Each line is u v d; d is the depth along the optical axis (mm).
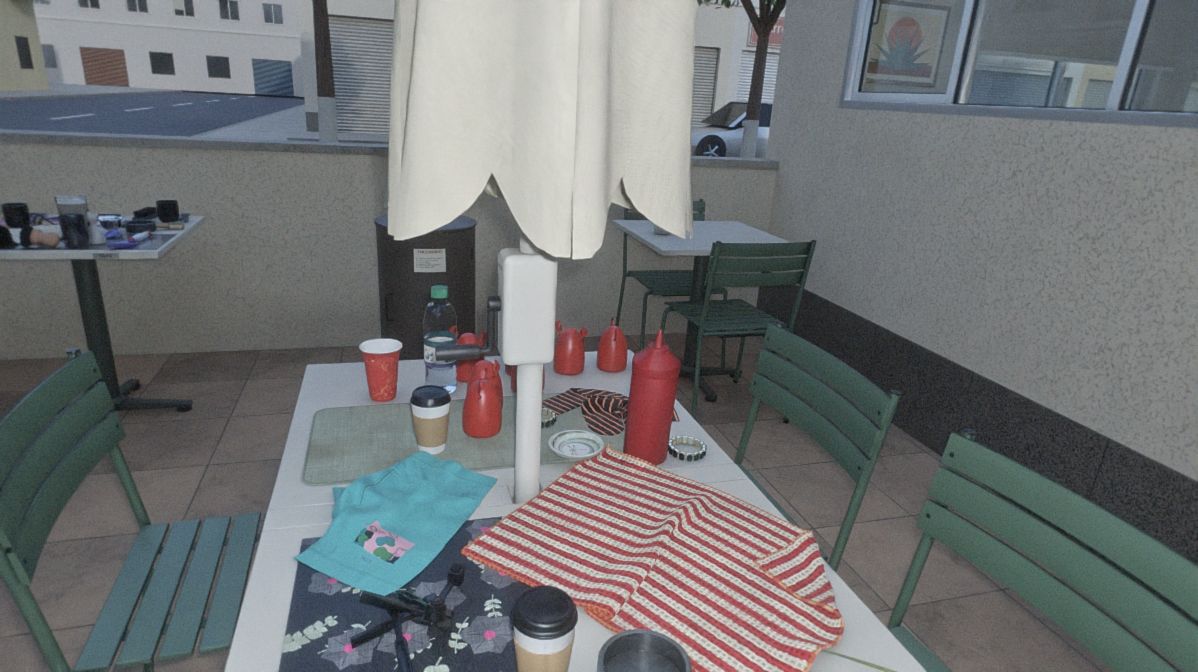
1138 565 948
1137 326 2144
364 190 3490
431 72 745
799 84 3829
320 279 3573
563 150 731
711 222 3644
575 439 1239
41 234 2335
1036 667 1824
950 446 1216
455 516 1016
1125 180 2162
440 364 1390
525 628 677
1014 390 2577
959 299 2809
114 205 3212
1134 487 2160
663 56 813
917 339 3042
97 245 2415
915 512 2498
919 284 3018
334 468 1121
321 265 3552
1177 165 2019
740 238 3260
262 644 771
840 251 3537
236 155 3282
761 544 995
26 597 1007
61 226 2414
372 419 1291
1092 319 2280
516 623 685
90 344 2710
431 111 756
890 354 3193
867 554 2244
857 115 3370
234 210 3357
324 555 913
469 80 761
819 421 1564
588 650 790
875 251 3282
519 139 760
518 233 3780
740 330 2970
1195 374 1995
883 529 2384
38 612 1023
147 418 2830
